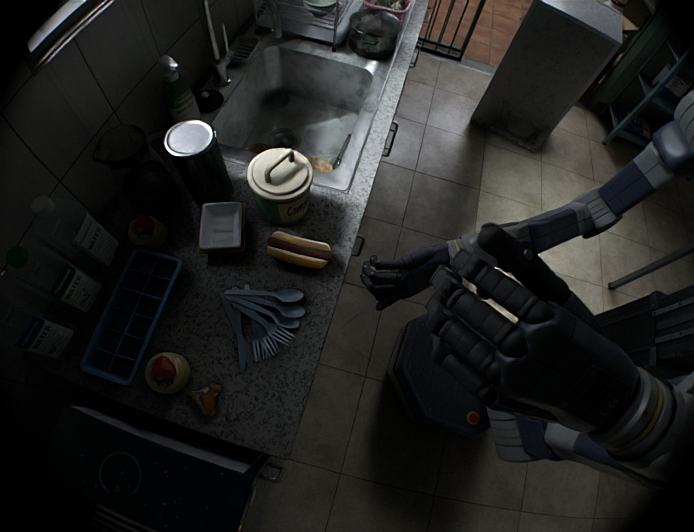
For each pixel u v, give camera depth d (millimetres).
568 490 1358
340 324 1560
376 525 1236
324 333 708
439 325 216
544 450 386
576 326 182
